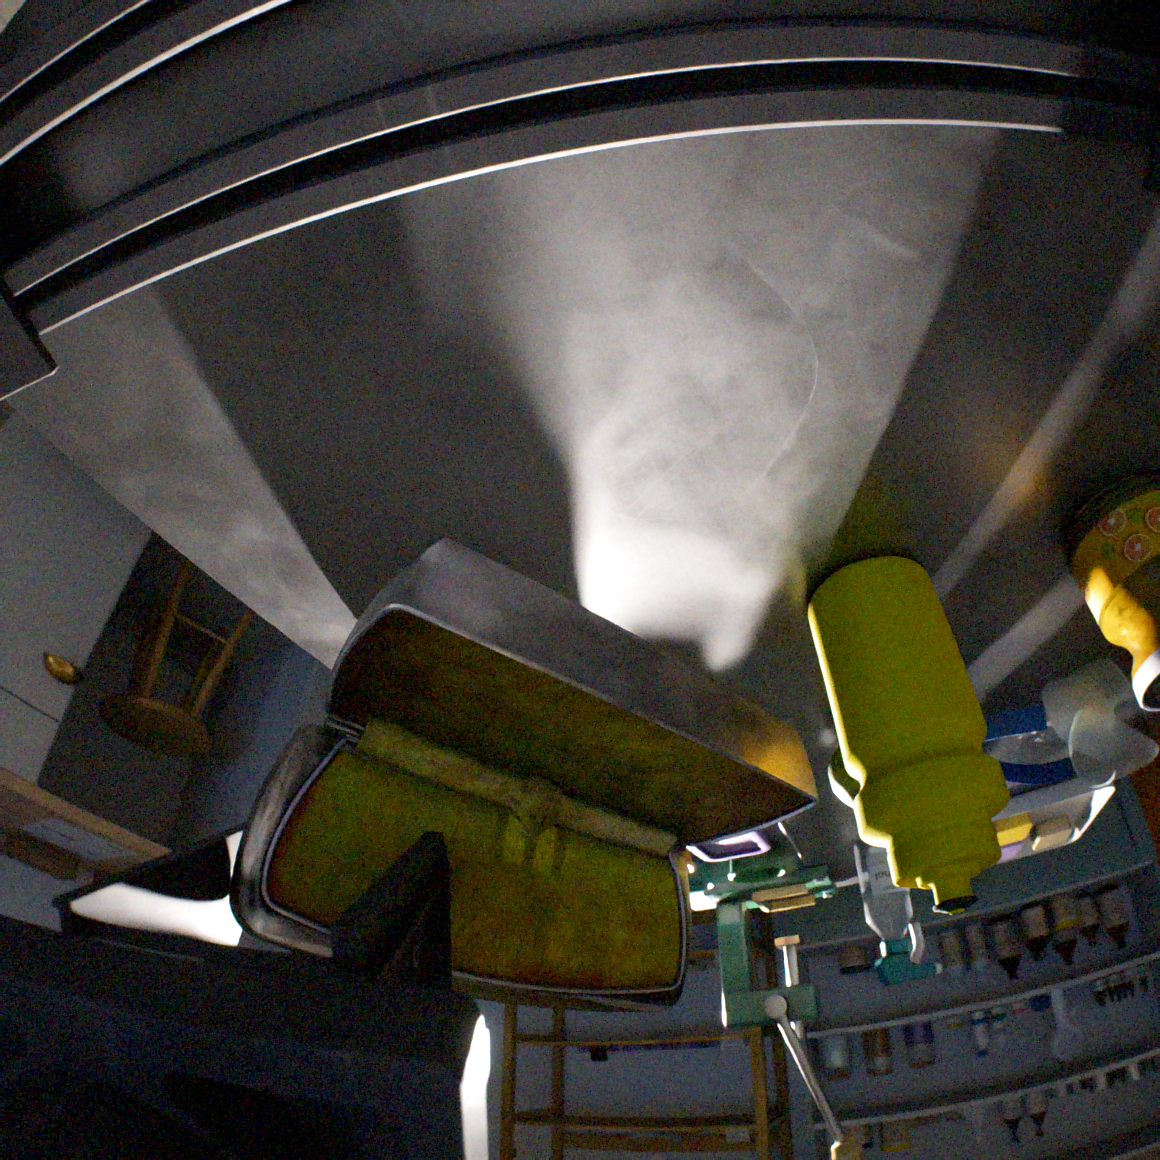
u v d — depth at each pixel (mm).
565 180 189
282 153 152
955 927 1802
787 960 807
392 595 131
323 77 157
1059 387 241
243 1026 62
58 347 222
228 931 137
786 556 333
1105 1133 1231
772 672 422
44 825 1090
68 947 72
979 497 295
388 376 248
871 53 129
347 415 262
